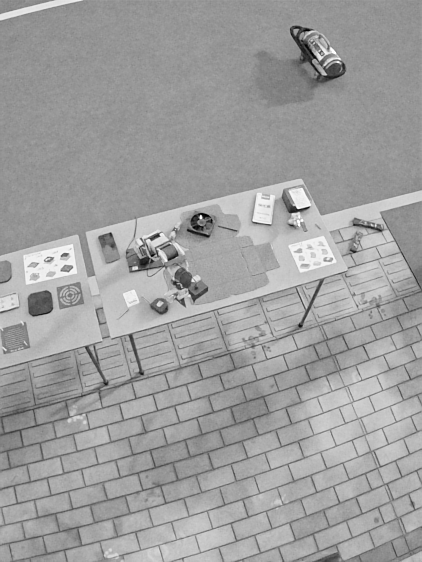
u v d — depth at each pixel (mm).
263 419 2823
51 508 2571
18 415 2818
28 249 2486
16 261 2453
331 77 4000
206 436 2777
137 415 2832
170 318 2313
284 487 2639
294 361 2988
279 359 2994
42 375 2939
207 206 2605
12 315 2315
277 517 2560
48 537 2495
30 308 2322
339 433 2777
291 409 2849
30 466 2680
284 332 3079
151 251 2104
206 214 2558
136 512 2579
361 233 3396
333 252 2482
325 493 2617
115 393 2892
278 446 2748
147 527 2536
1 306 2323
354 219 3444
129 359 2996
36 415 2821
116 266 2441
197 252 2475
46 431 2778
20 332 2271
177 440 2766
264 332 3076
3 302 2342
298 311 3141
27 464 2689
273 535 2514
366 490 2618
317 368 2966
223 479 2664
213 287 2385
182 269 1932
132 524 2543
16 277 2411
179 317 2316
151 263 2438
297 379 2934
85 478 2658
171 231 2536
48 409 2841
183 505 2595
